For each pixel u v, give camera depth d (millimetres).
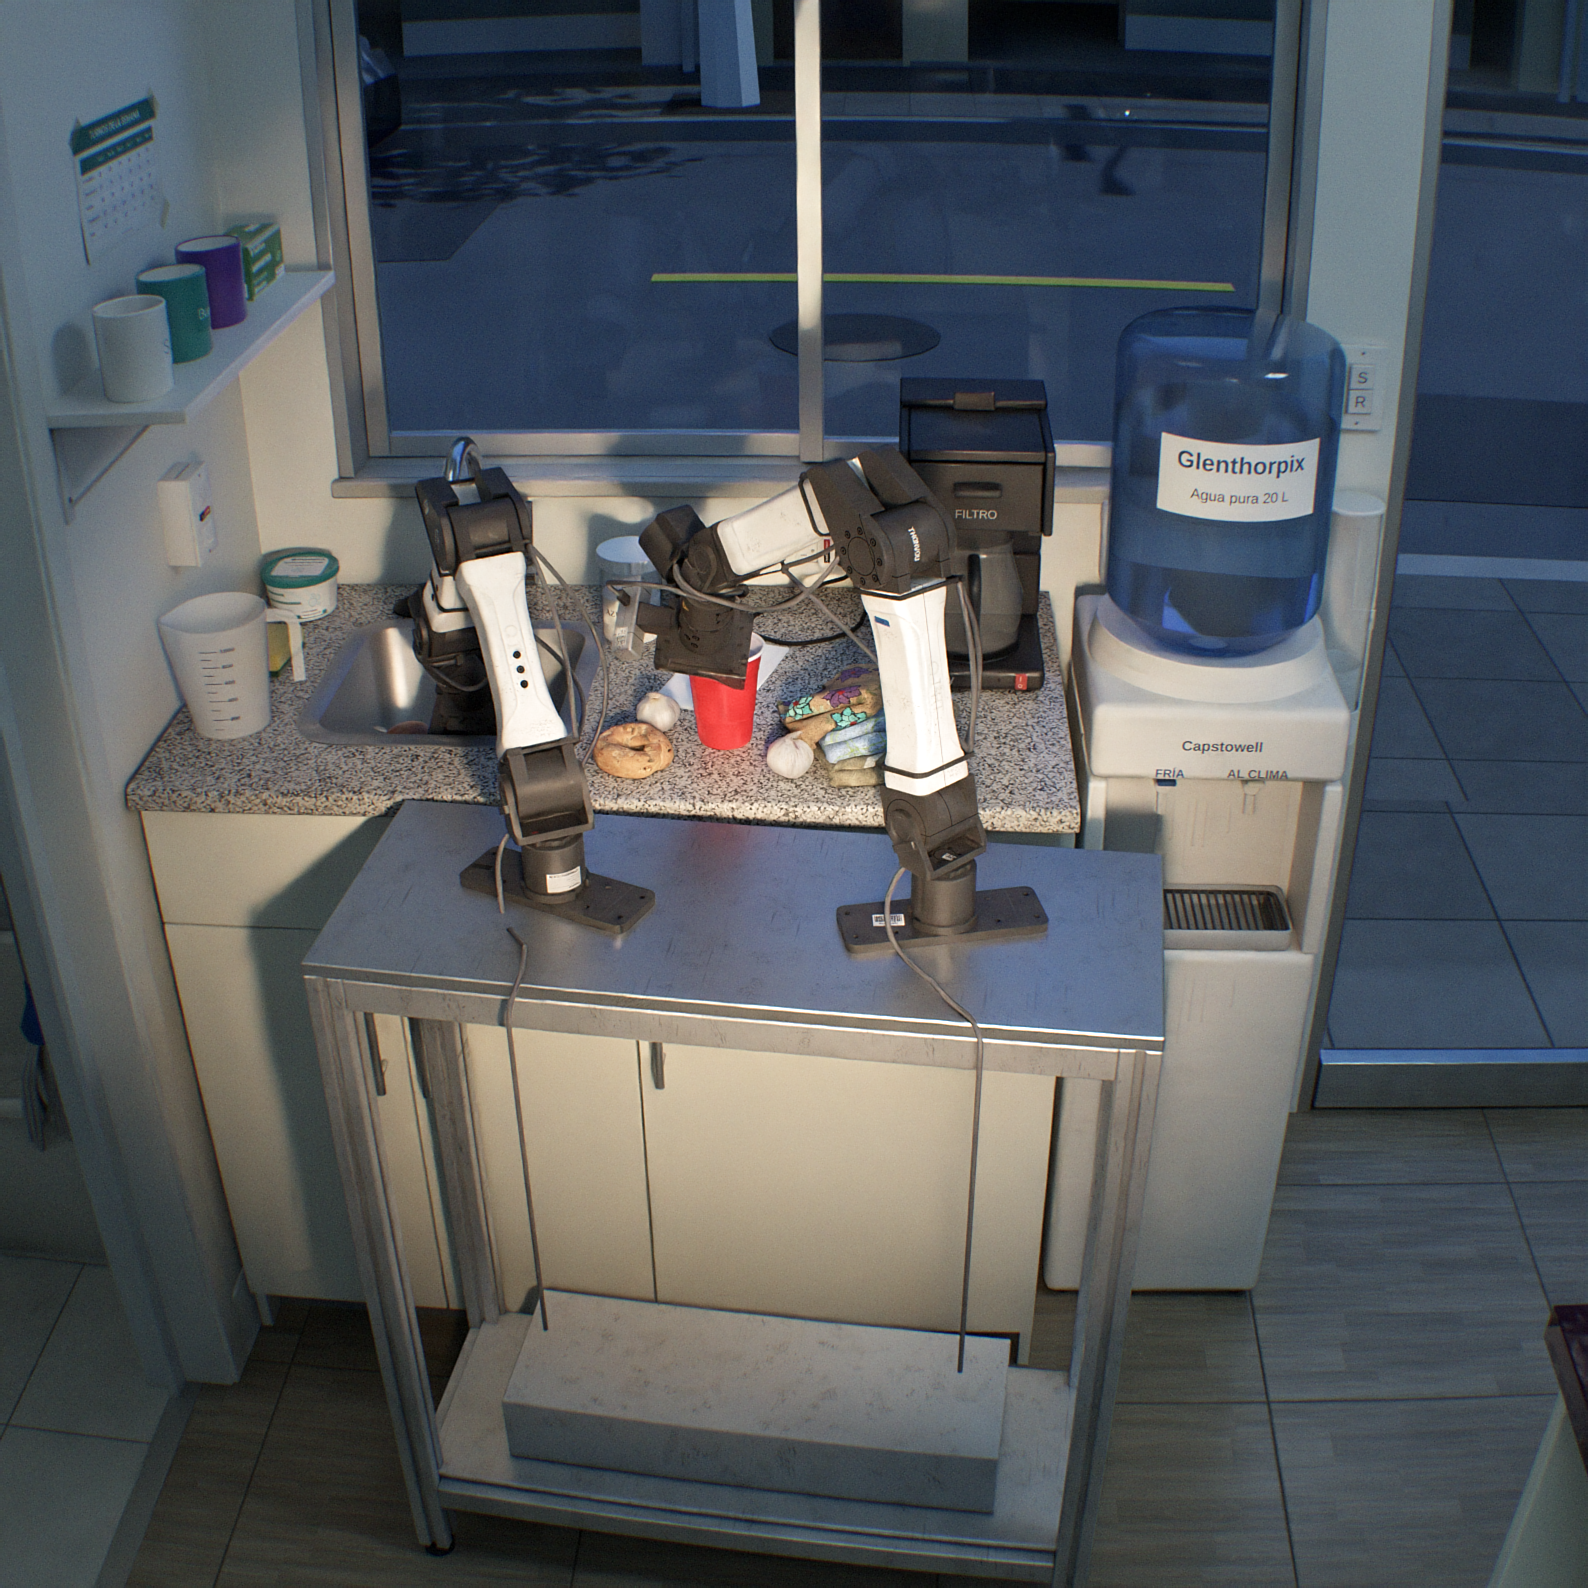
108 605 2102
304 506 2596
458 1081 2219
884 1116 2312
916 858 1786
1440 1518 2253
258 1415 2457
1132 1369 2518
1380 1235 2727
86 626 2042
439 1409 2297
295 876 2202
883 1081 2286
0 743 1979
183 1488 2338
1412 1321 2566
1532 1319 2551
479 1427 2258
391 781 2139
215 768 2173
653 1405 2163
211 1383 2506
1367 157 2258
